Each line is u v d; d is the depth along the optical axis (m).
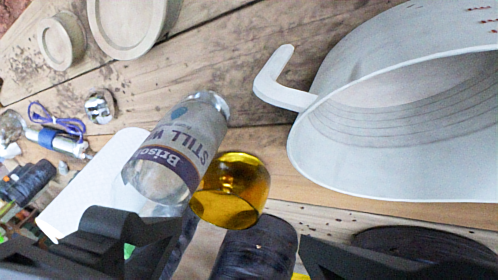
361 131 0.160
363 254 0.062
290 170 0.247
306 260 0.088
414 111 0.150
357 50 0.123
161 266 0.102
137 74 0.284
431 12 0.109
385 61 0.098
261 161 0.261
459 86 0.138
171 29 0.223
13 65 0.454
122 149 0.322
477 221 0.180
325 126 0.166
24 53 0.403
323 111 0.172
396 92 0.157
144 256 0.105
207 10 0.195
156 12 0.180
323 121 0.168
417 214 0.202
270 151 0.246
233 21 0.189
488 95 0.122
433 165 0.123
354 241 0.244
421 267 0.052
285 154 0.239
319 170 0.147
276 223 0.292
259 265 0.264
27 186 0.657
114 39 0.227
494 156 0.106
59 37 0.283
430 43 0.090
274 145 0.239
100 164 0.312
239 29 0.189
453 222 0.190
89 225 0.077
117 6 0.202
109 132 0.407
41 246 4.158
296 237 0.286
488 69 0.128
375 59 0.104
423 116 0.144
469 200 0.106
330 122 0.169
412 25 0.108
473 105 0.126
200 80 0.240
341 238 0.266
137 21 0.200
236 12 0.184
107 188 0.282
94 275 0.052
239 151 0.270
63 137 0.474
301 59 0.178
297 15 0.164
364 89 0.166
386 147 0.145
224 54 0.209
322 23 0.158
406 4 0.129
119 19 0.209
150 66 0.265
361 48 0.121
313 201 0.255
